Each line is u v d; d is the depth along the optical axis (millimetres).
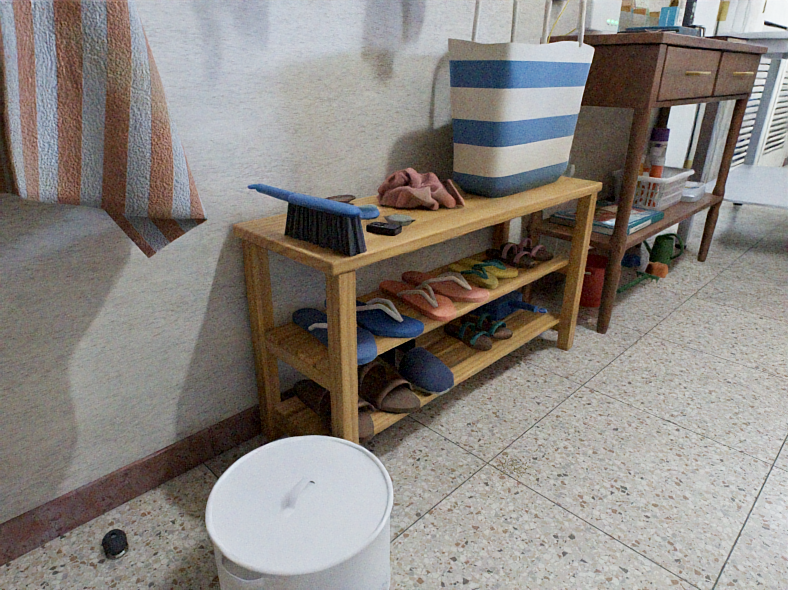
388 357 1176
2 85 503
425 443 1094
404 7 1076
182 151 662
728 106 2798
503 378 1328
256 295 962
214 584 791
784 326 1615
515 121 1057
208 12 808
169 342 919
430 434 1121
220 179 899
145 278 856
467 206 1059
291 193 841
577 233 1339
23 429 791
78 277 785
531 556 842
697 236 2495
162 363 921
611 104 1354
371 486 760
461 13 1197
